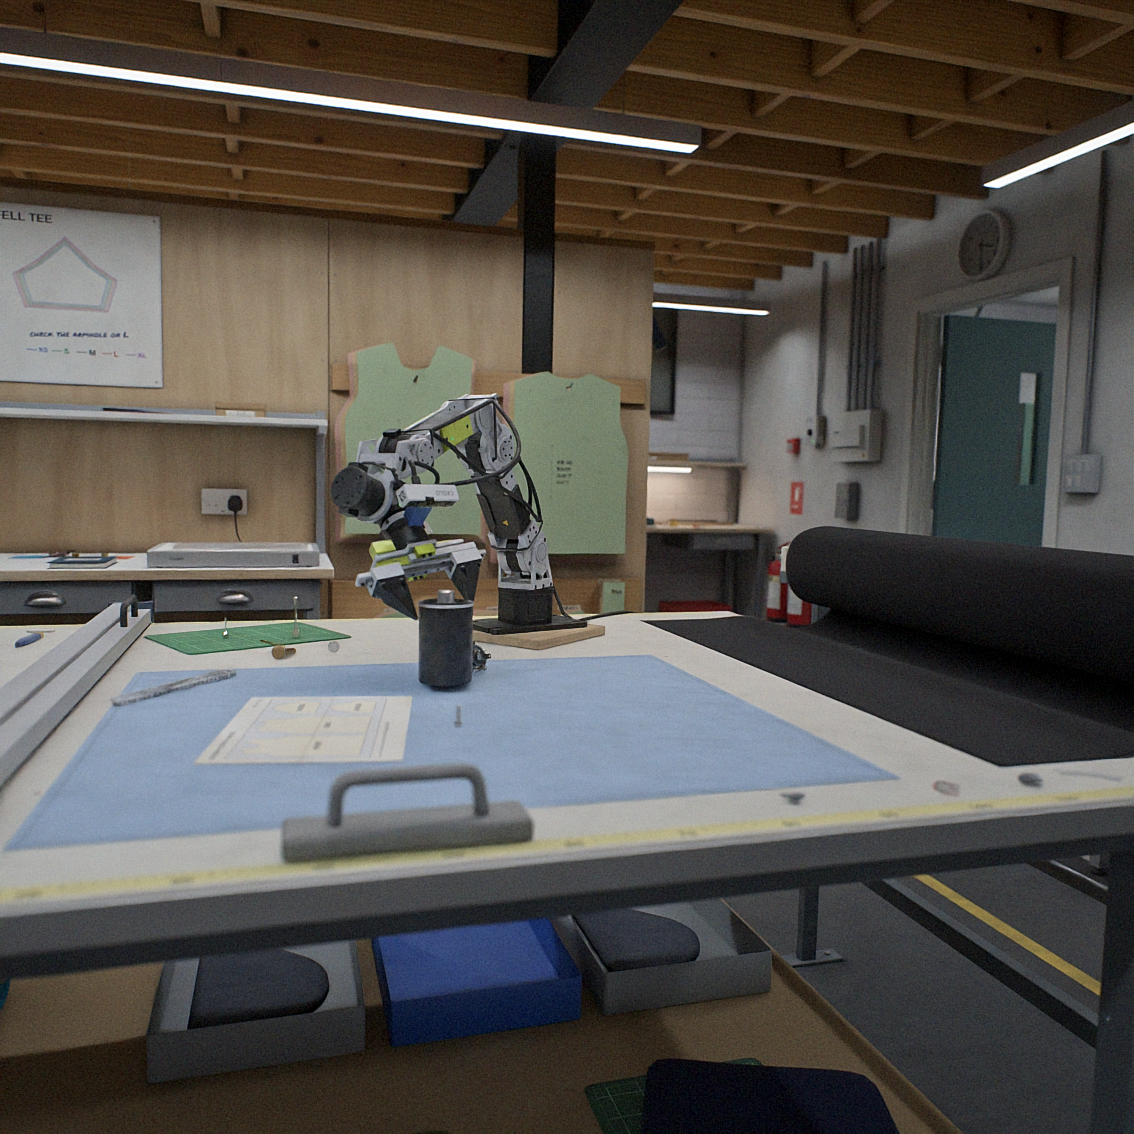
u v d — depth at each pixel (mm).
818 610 2262
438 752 1025
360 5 2743
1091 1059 1973
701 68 3054
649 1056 1552
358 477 1323
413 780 765
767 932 2501
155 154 3967
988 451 4863
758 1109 1314
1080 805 912
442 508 3390
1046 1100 1837
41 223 3046
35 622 3151
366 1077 1482
